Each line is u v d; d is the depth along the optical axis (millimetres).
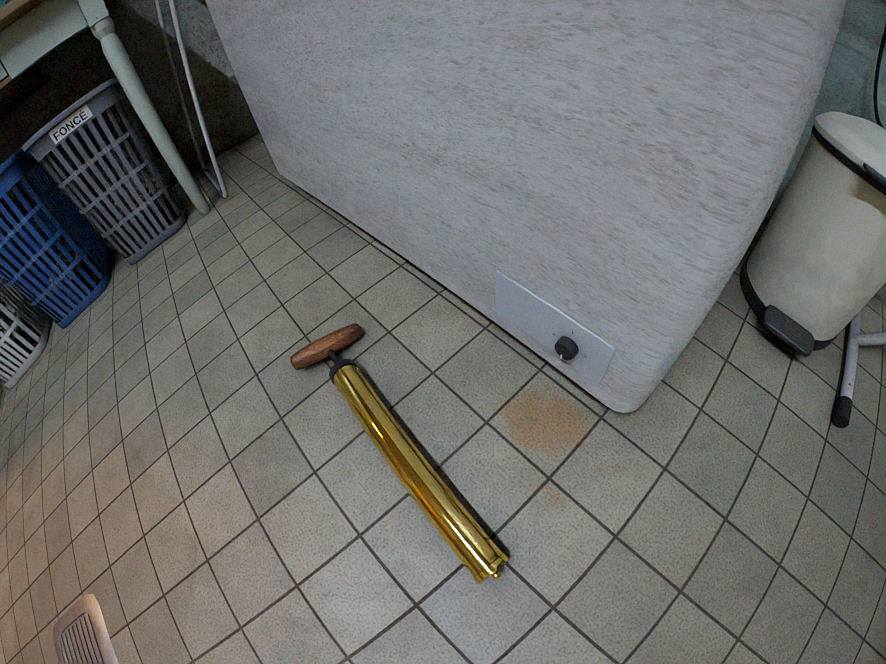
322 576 332
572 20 136
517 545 332
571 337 333
